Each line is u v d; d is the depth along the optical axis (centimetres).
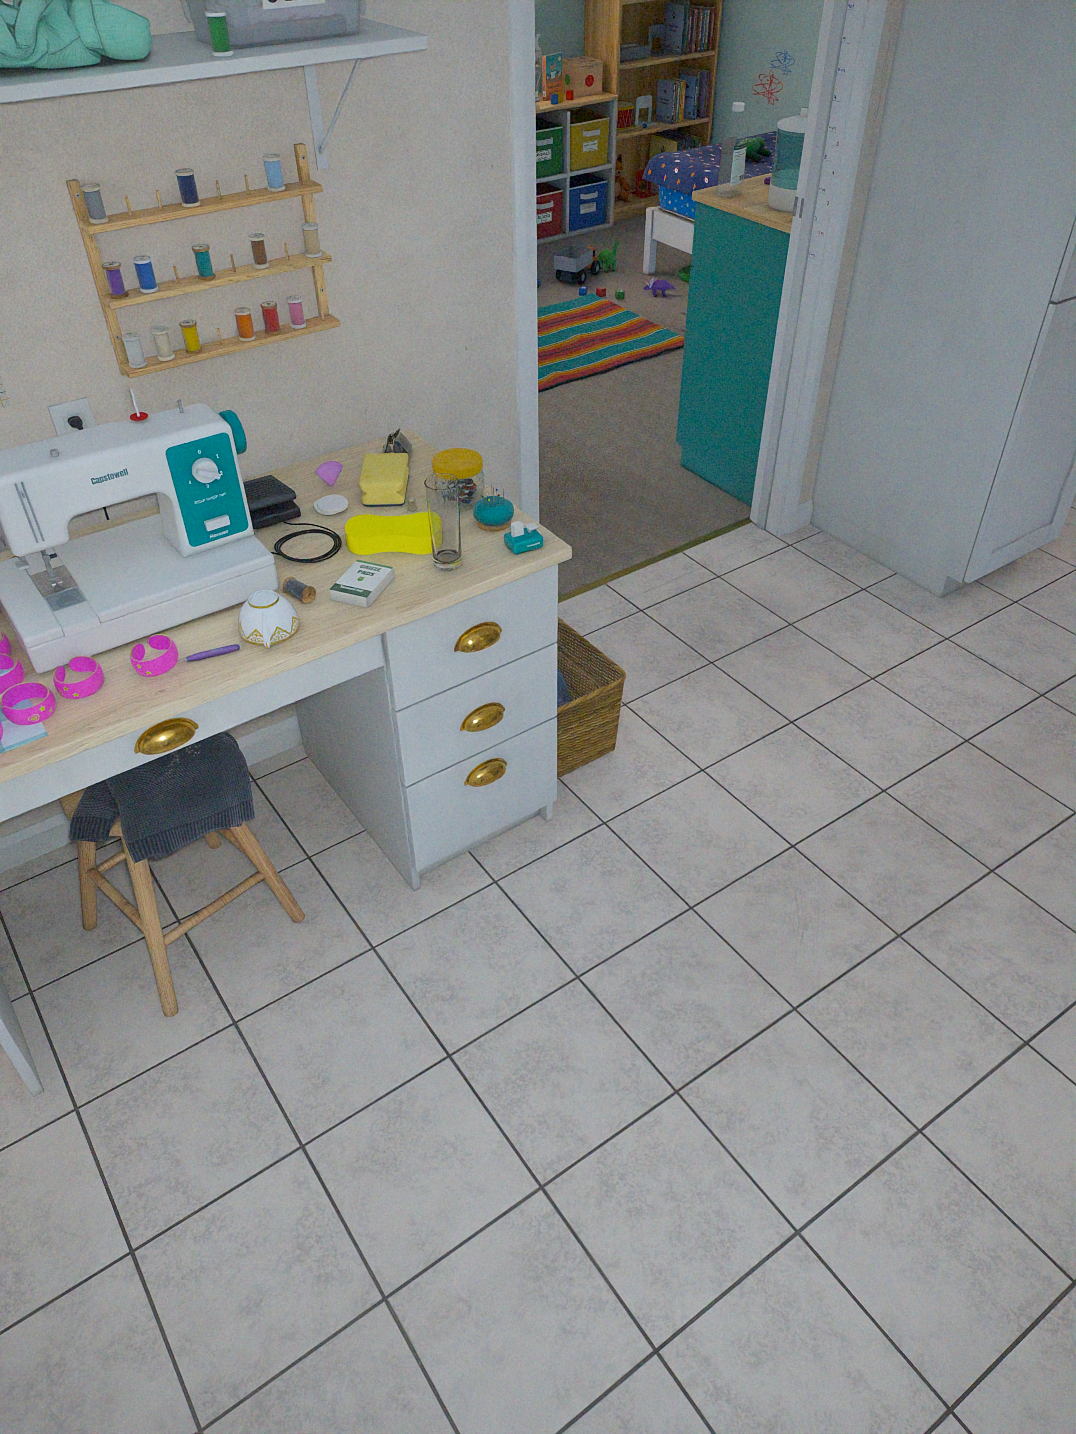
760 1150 184.2
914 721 268.5
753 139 479.0
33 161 167.7
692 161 475.7
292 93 184.1
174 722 166.1
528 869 232.8
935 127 256.1
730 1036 201.1
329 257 196.8
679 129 601.7
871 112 263.8
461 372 234.6
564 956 215.2
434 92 198.2
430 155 204.1
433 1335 162.9
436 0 189.7
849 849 236.3
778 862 233.6
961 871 231.2
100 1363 160.8
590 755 256.2
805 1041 200.1
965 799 247.7
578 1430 153.4
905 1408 155.2
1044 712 270.7
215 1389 157.9
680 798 248.8
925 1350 160.8
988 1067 195.8
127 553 178.5
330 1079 195.2
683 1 540.3
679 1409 155.3
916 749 260.7
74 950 217.8
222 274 189.4
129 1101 192.5
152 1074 196.5
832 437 319.6
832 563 324.0
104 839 181.1
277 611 170.6
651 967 213.0
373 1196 178.9
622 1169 181.9
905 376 289.8
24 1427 154.8
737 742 263.3
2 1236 175.0
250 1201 178.6
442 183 208.5
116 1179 181.8
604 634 297.8
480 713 204.7
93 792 187.6
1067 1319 164.0
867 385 301.5
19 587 171.0
